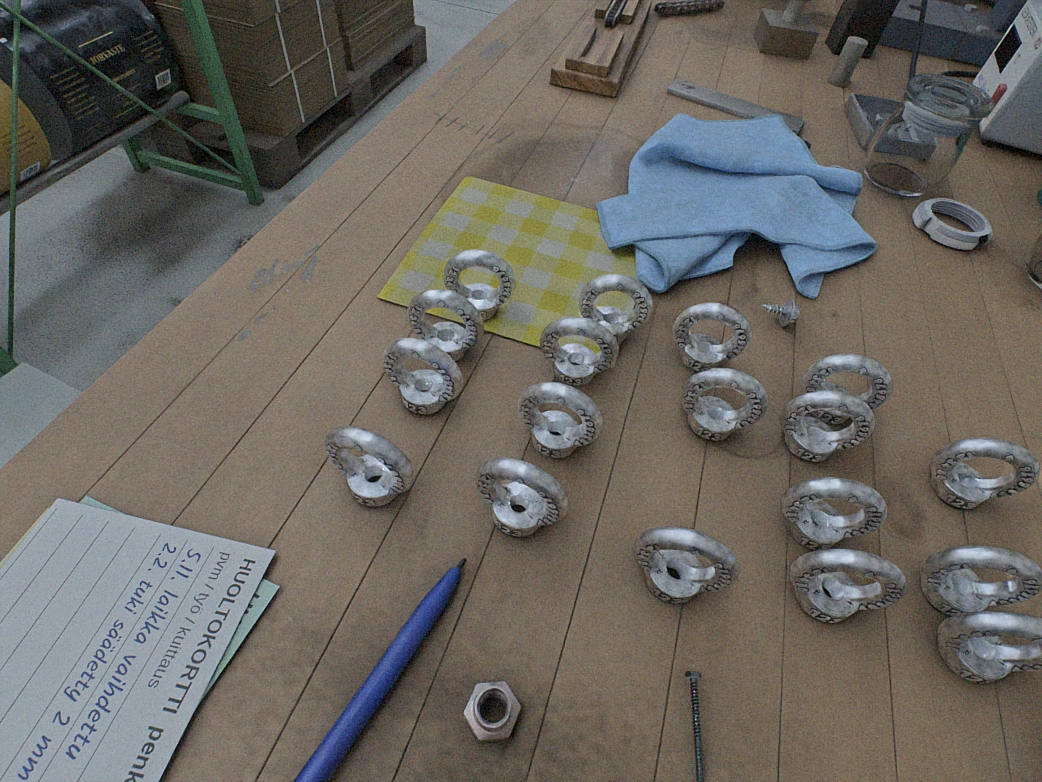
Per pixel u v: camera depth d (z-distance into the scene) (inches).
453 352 12.65
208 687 8.43
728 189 17.48
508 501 10.34
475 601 9.66
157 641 8.71
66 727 7.92
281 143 71.81
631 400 12.76
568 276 15.14
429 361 10.86
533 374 12.97
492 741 8.32
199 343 12.65
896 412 13.24
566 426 11.52
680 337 13.13
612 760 8.38
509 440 11.78
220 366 12.30
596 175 18.61
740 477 11.72
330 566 9.81
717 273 15.92
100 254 63.61
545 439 11.32
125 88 53.67
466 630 9.35
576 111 21.34
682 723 8.78
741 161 18.37
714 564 8.87
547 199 17.34
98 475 10.47
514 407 12.33
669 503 11.19
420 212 16.45
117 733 7.93
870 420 11.08
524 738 8.46
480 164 18.38
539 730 8.55
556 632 9.46
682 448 12.04
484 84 22.06
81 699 8.14
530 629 9.45
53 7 48.85
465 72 22.59
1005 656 9.32
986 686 9.52
